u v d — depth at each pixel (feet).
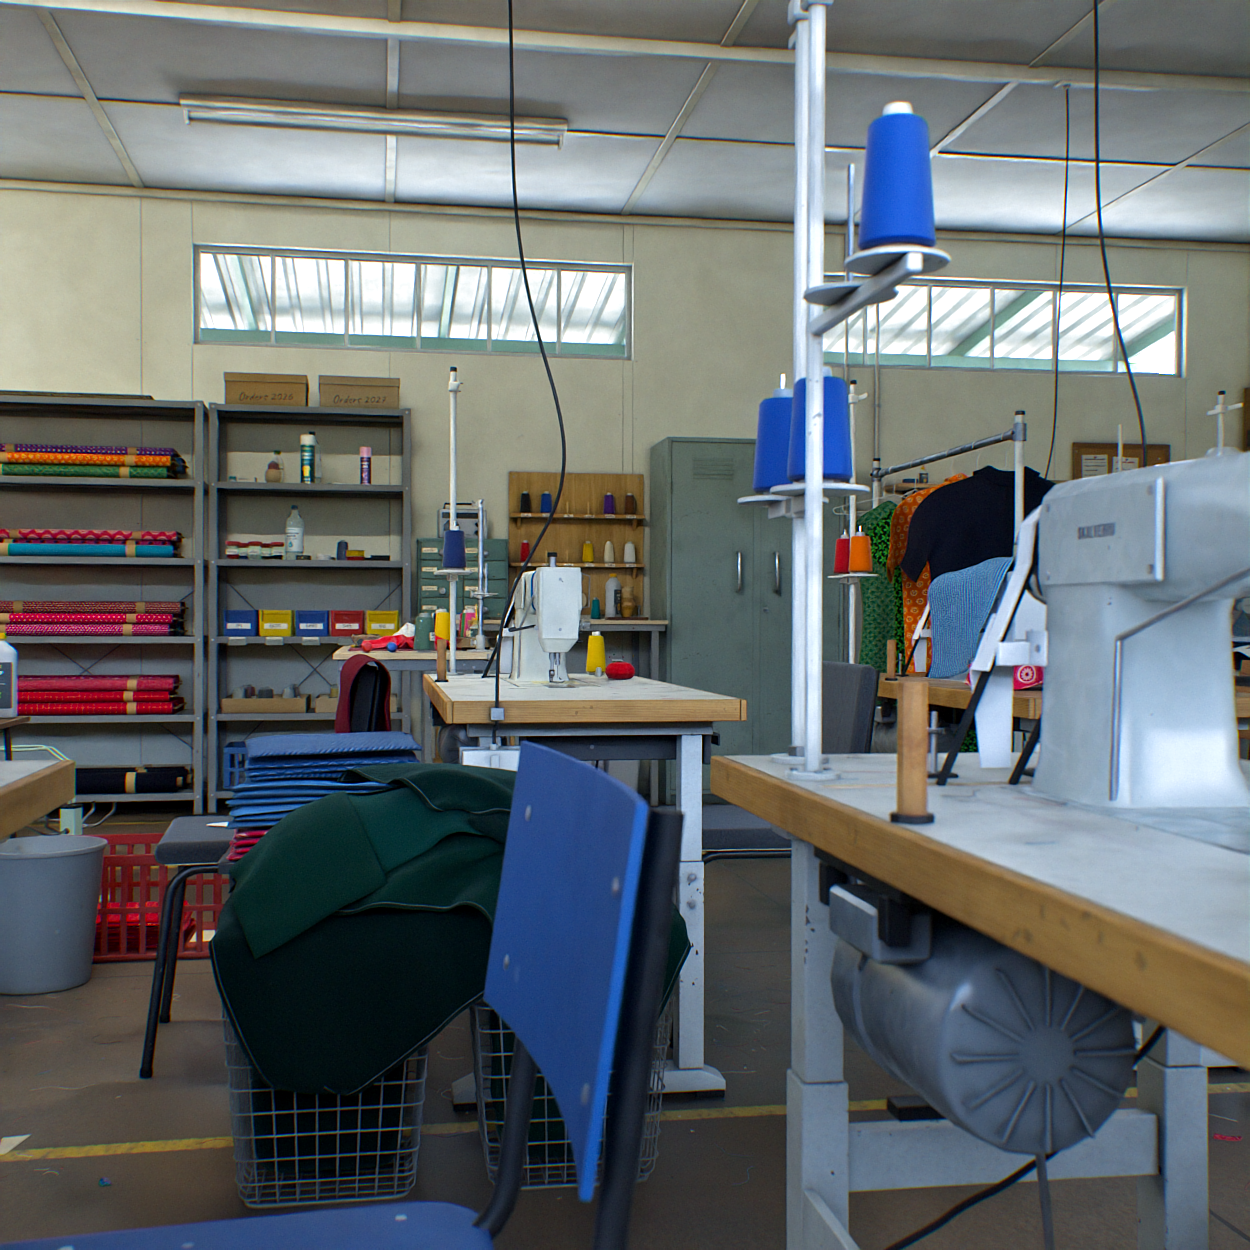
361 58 17.891
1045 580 4.066
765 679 23.471
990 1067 3.241
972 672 4.251
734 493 23.376
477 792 7.419
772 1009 10.953
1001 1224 7.096
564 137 20.720
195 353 23.433
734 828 10.061
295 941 7.054
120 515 23.243
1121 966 2.260
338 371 23.814
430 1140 8.186
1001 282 25.937
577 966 2.862
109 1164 7.848
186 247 23.407
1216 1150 8.124
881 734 11.922
